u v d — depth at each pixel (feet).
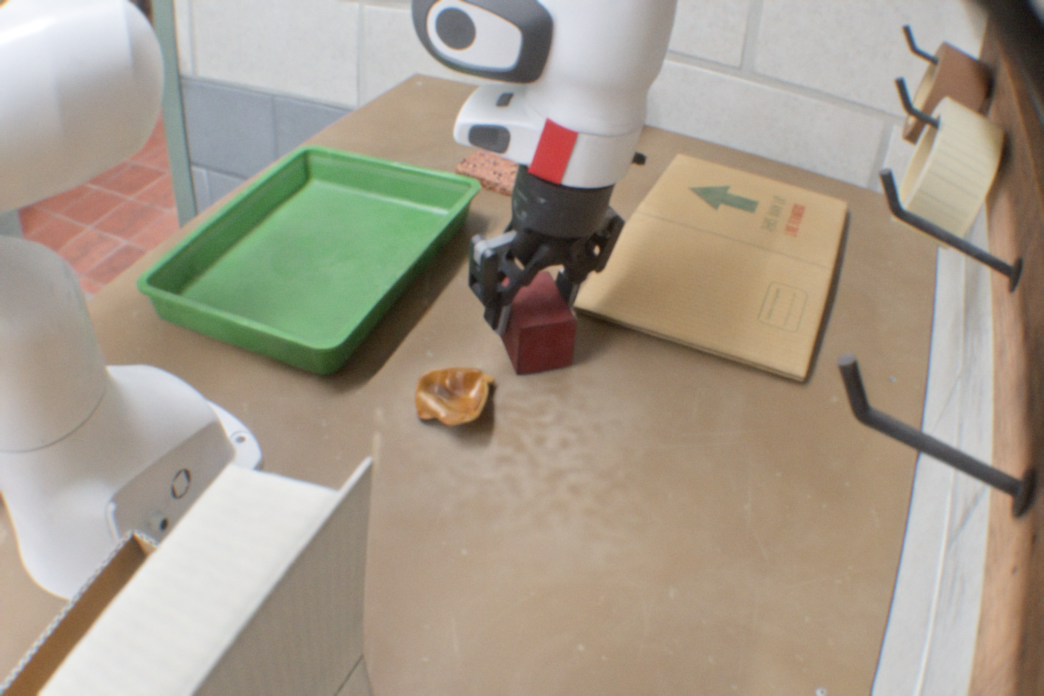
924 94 2.508
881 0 3.078
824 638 1.793
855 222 3.279
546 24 1.739
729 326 2.592
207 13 4.482
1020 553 0.930
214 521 0.895
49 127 1.131
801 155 3.645
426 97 3.878
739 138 3.724
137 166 9.235
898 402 2.448
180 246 2.552
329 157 3.100
